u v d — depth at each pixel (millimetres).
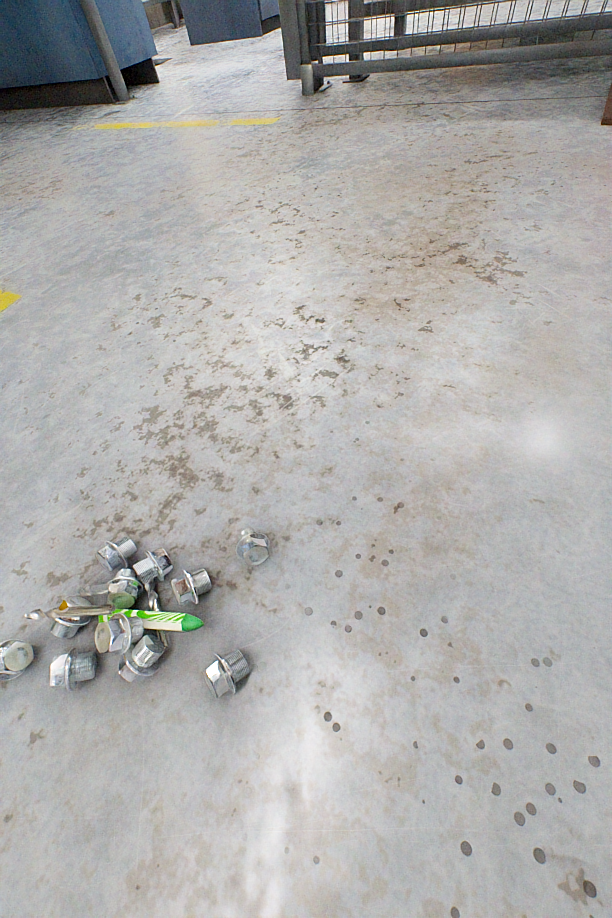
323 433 477
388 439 458
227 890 256
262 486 443
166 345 635
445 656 318
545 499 386
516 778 268
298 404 513
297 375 547
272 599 365
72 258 894
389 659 322
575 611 324
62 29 1758
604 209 696
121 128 1601
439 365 519
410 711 299
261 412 514
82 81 1939
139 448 506
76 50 1803
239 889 255
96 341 672
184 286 743
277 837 267
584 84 1117
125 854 273
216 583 382
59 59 1875
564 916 230
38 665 359
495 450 428
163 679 337
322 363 555
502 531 373
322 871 255
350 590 360
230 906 251
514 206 749
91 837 281
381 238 747
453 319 572
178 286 746
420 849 255
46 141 1656
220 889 256
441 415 468
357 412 490
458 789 269
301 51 1409
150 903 257
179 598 348
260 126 1329
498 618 329
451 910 237
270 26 2695
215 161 1170
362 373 531
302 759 291
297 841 265
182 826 278
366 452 451
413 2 1291
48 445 533
